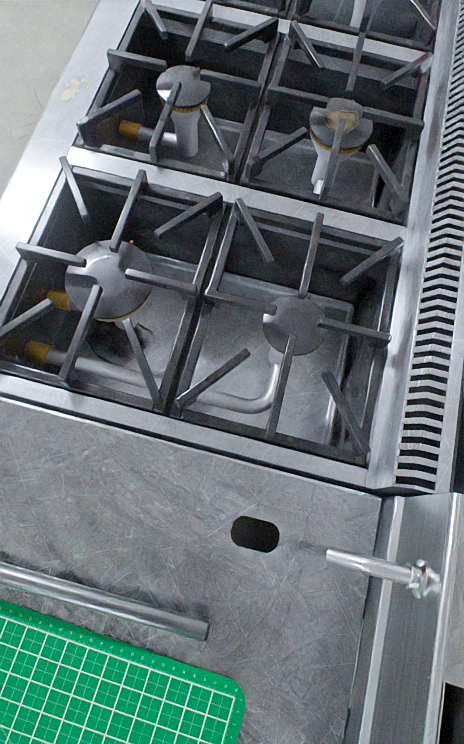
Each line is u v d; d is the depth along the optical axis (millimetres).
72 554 560
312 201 739
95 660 525
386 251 675
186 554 566
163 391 631
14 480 583
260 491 592
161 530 573
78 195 680
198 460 600
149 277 646
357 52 791
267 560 568
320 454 618
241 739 511
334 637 546
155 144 714
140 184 692
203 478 594
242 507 586
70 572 554
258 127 773
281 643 542
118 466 594
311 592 560
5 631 529
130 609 498
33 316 623
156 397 598
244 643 540
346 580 565
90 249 694
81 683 517
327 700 526
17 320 618
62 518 572
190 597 552
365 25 835
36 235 694
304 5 843
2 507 572
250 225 678
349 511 590
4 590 545
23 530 566
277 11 857
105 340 927
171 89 748
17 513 571
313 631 547
